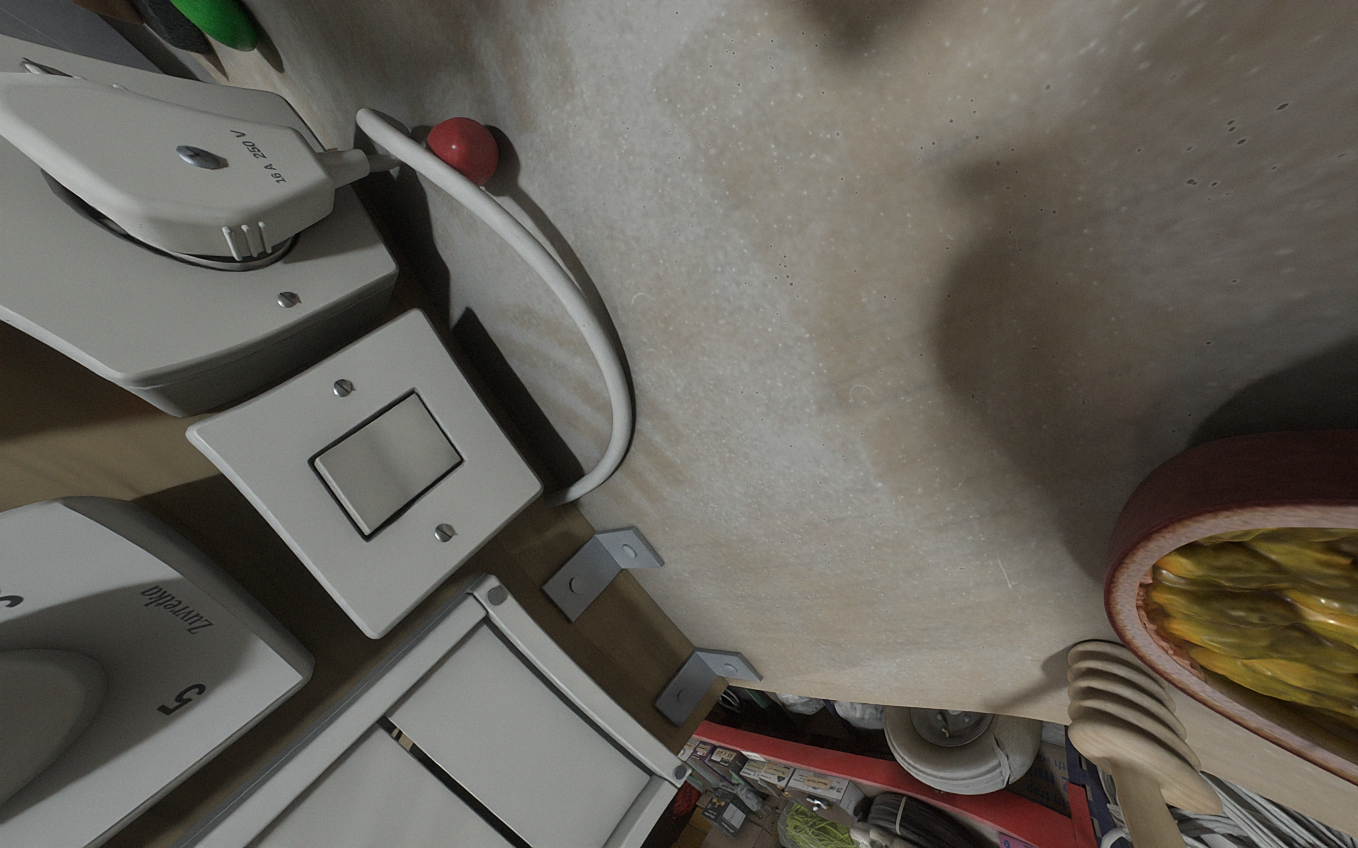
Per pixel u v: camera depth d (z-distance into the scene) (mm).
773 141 98
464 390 177
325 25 155
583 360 174
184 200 112
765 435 146
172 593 119
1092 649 114
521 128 132
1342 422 70
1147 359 78
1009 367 96
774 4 81
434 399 169
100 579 114
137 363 115
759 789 1459
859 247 102
